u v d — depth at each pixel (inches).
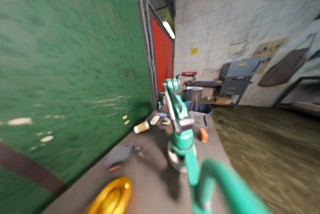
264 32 81.53
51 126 14.44
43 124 13.92
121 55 22.76
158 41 41.28
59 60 14.32
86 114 17.37
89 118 17.88
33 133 13.54
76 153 17.44
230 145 51.29
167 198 10.71
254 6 78.58
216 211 10.19
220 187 3.32
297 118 80.85
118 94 22.82
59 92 14.47
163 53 48.00
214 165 4.14
